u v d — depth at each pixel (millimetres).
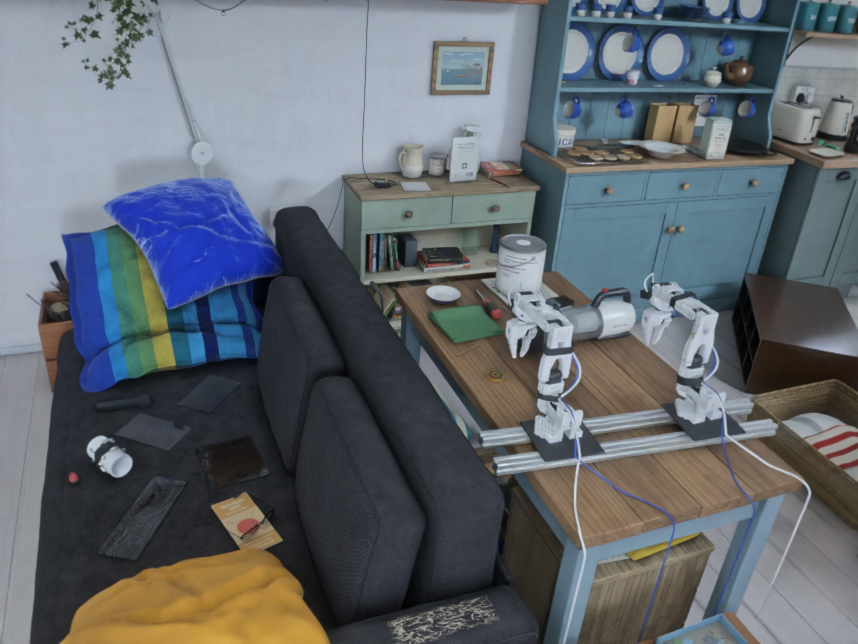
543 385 1670
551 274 2549
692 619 2222
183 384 2392
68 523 1823
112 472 1970
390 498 1432
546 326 1631
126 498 1914
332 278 2218
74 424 2170
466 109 3499
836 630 2211
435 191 3284
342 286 2174
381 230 3293
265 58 3060
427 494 1451
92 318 2414
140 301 2453
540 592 1868
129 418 2212
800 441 2785
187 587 1427
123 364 2343
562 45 3246
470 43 3328
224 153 3187
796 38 3996
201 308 2503
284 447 2003
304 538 1839
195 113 3063
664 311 1884
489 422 1795
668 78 3744
